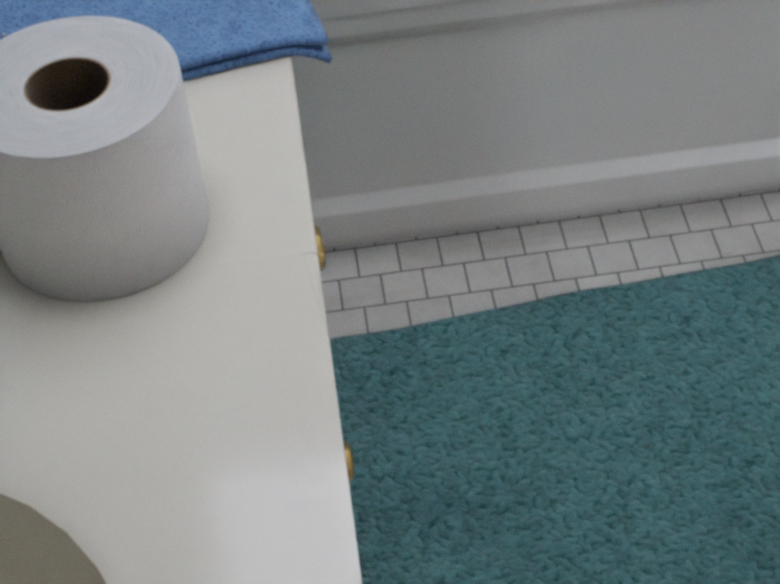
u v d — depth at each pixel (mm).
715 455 1781
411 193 2019
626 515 1733
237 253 850
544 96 1943
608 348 1899
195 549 720
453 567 1700
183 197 824
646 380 1863
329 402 775
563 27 1874
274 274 838
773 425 1805
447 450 1810
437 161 1994
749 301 1934
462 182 2021
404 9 1813
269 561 713
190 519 732
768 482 1751
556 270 2005
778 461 1770
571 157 2017
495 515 1744
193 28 973
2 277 849
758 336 1898
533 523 1733
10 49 823
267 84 948
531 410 1842
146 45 818
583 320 1929
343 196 2014
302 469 748
